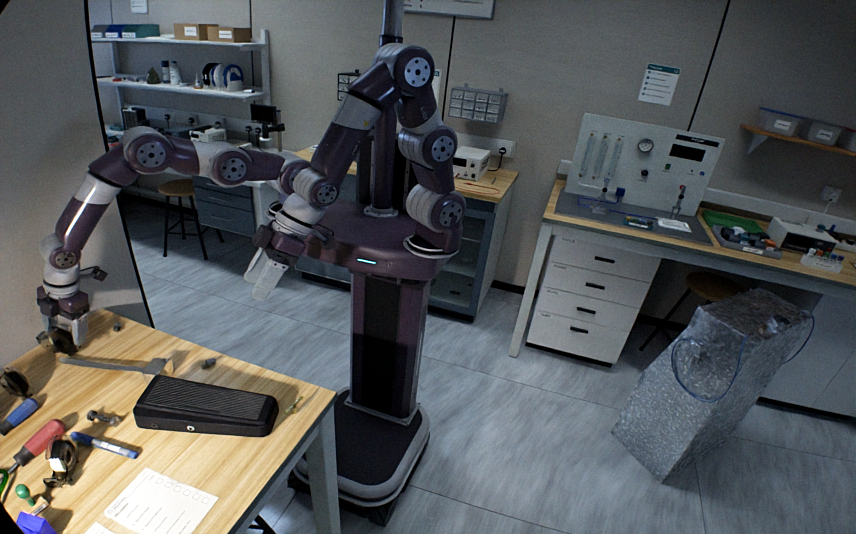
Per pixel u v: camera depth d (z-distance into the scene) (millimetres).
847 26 1754
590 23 2128
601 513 1582
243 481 686
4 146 730
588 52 2197
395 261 979
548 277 2166
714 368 1464
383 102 729
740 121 2126
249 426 753
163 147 797
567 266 2108
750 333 1342
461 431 1889
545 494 1643
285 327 2400
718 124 2166
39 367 828
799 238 1868
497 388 2152
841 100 1921
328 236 840
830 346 1907
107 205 789
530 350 2449
